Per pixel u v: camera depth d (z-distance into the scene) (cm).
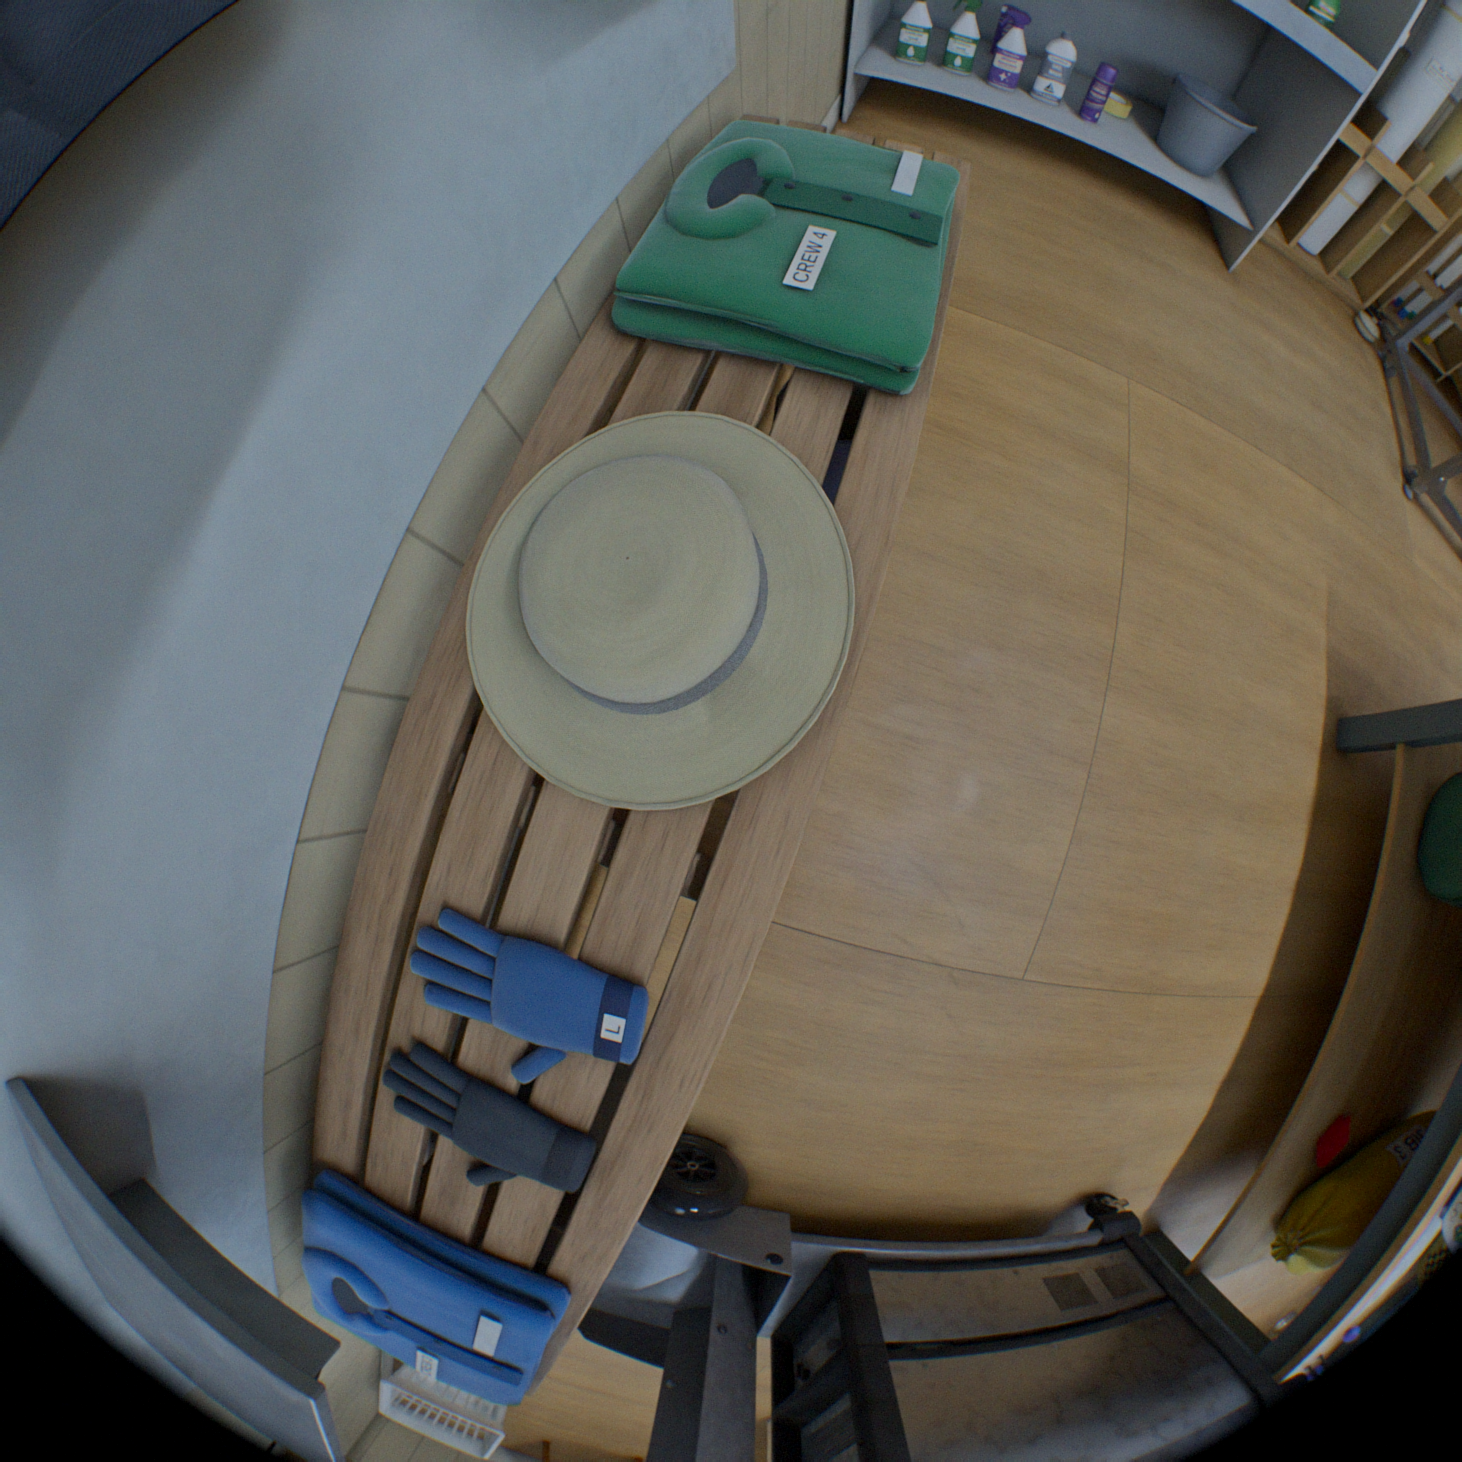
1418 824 49.6
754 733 39.0
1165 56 87.6
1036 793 76.7
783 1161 62.1
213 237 14.2
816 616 41.3
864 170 47.1
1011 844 74.9
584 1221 28.8
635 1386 38.5
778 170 45.5
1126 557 85.6
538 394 49.6
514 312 39.6
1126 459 90.6
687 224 43.5
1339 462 89.8
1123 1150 55.8
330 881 36.8
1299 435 91.9
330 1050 33.2
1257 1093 53.8
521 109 28.2
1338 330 102.8
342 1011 34.4
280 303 19.8
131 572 16.1
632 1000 33.7
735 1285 39.9
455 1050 68.2
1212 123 76.6
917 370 44.3
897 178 45.8
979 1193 56.9
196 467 18.5
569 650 32.3
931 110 124.0
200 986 20.7
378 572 35.2
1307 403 94.5
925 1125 62.7
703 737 39.1
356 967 35.7
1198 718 77.6
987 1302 31.6
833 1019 69.3
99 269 9.6
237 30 8.4
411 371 31.6
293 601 27.8
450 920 35.6
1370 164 57.3
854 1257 44.3
